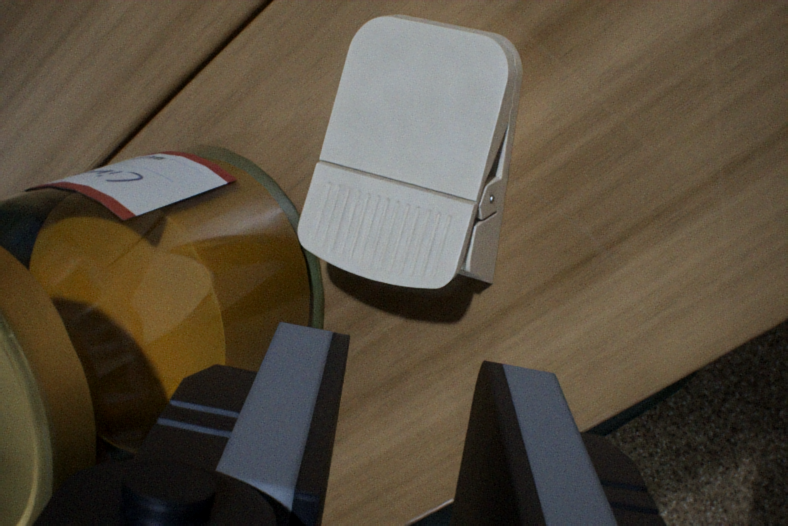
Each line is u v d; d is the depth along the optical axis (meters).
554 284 0.268
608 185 0.256
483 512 0.080
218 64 0.300
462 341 0.284
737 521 1.043
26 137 0.341
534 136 0.262
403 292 0.289
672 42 0.241
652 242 0.254
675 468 1.061
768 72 0.232
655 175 0.250
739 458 1.027
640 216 0.254
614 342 0.264
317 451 0.068
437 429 0.294
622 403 0.267
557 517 0.065
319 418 0.074
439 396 0.291
